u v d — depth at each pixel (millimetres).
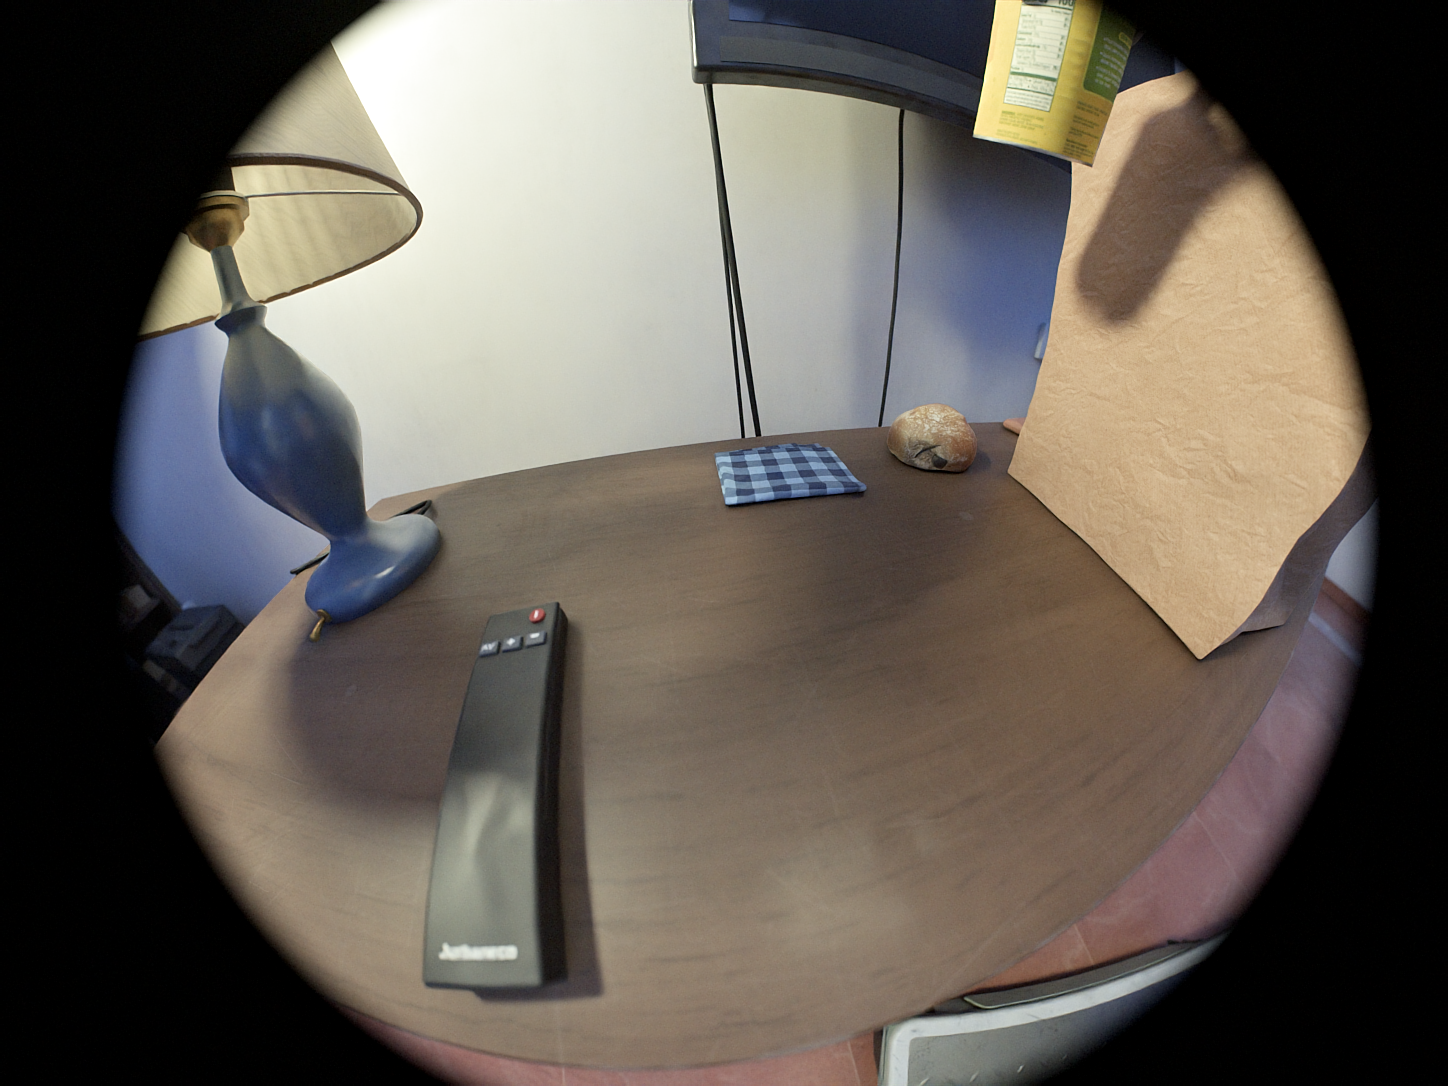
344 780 94
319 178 119
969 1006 171
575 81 217
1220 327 92
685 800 111
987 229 380
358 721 120
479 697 126
